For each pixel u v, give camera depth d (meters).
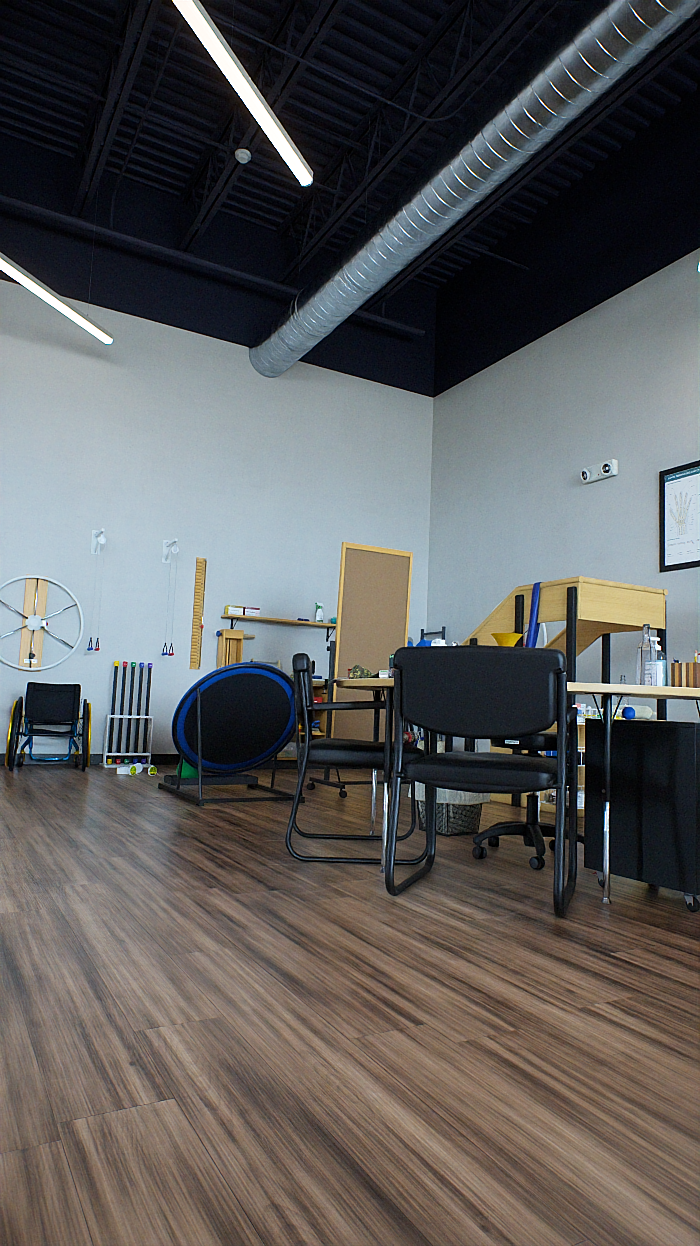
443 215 5.250
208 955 1.933
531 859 3.145
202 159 7.095
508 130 4.511
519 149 4.601
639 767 2.725
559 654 2.440
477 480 8.147
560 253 7.316
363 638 5.658
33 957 1.868
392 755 3.187
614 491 6.474
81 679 6.888
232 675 4.896
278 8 5.514
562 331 7.199
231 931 2.140
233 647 7.552
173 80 6.215
